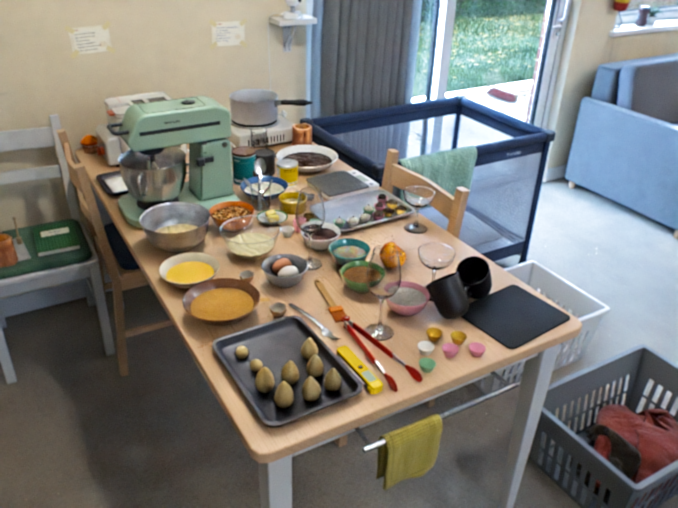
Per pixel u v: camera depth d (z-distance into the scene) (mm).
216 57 2773
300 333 1535
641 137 3628
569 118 4118
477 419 2344
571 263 3346
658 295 3100
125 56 2582
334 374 1341
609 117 3781
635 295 3095
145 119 1860
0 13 2302
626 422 2148
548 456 2194
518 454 1821
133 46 2581
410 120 3287
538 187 3042
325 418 1295
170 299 1648
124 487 2042
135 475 2085
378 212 2046
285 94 3019
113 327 2769
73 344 2661
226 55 2791
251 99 2715
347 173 2338
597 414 2267
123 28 2531
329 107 3083
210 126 1971
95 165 2404
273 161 2339
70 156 2359
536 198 3071
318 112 3108
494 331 1557
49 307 2885
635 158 3692
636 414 2288
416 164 2565
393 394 1361
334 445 2218
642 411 2287
